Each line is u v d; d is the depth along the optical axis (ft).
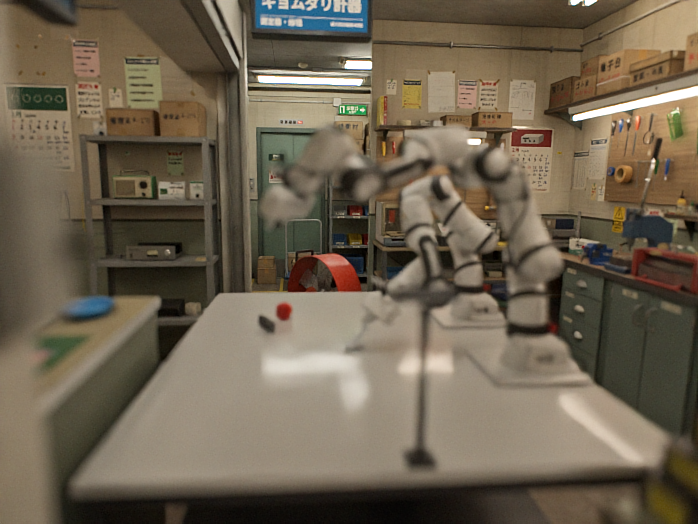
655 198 9.945
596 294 9.016
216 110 10.083
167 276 10.529
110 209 10.164
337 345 5.736
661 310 7.422
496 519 5.289
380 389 4.535
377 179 4.047
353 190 3.997
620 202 11.130
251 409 4.114
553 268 4.504
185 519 5.242
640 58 9.727
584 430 3.819
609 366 8.659
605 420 3.983
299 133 21.304
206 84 9.981
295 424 3.868
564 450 3.530
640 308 7.872
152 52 9.777
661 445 3.611
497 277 12.127
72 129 9.853
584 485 3.408
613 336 8.544
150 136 9.117
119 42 9.684
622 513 2.838
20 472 1.709
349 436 3.695
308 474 3.212
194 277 10.593
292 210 4.346
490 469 3.294
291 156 21.360
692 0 9.084
